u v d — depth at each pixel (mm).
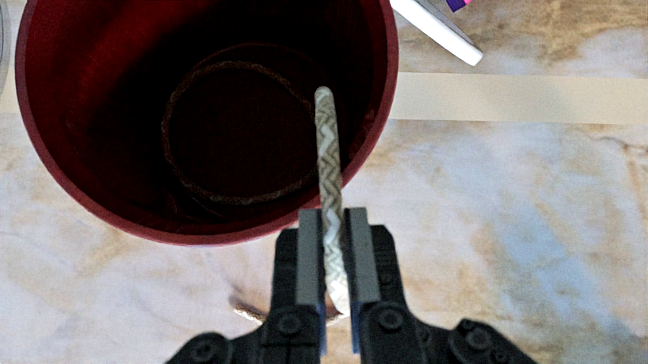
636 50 380
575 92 376
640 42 381
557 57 379
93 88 256
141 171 297
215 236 195
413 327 106
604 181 369
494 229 365
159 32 304
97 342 353
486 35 380
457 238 364
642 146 372
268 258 361
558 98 375
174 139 365
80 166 209
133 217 201
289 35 355
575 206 367
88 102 250
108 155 254
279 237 137
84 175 207
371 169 368
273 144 365
